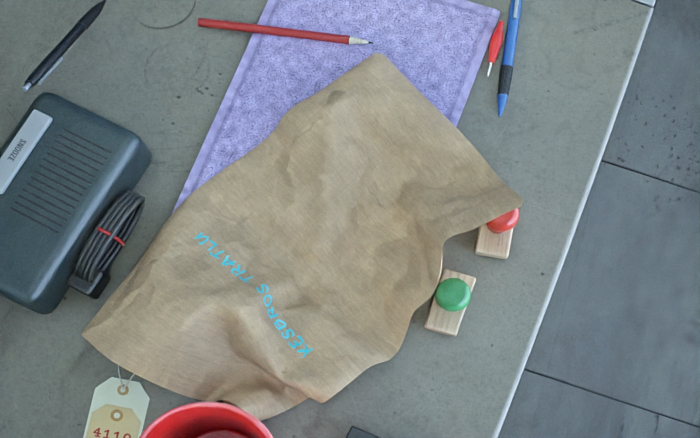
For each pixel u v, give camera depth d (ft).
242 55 3.090
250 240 2.909
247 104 3.034
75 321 2.911
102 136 2.814
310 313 2.797
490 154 2.982
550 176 2.959
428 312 2.837
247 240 2.905
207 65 3.086
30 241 2.749
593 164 2.963
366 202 2.922
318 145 2.905
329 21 3.088
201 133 3.034
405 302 2.752
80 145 2.810
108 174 2.792
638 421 5.708
